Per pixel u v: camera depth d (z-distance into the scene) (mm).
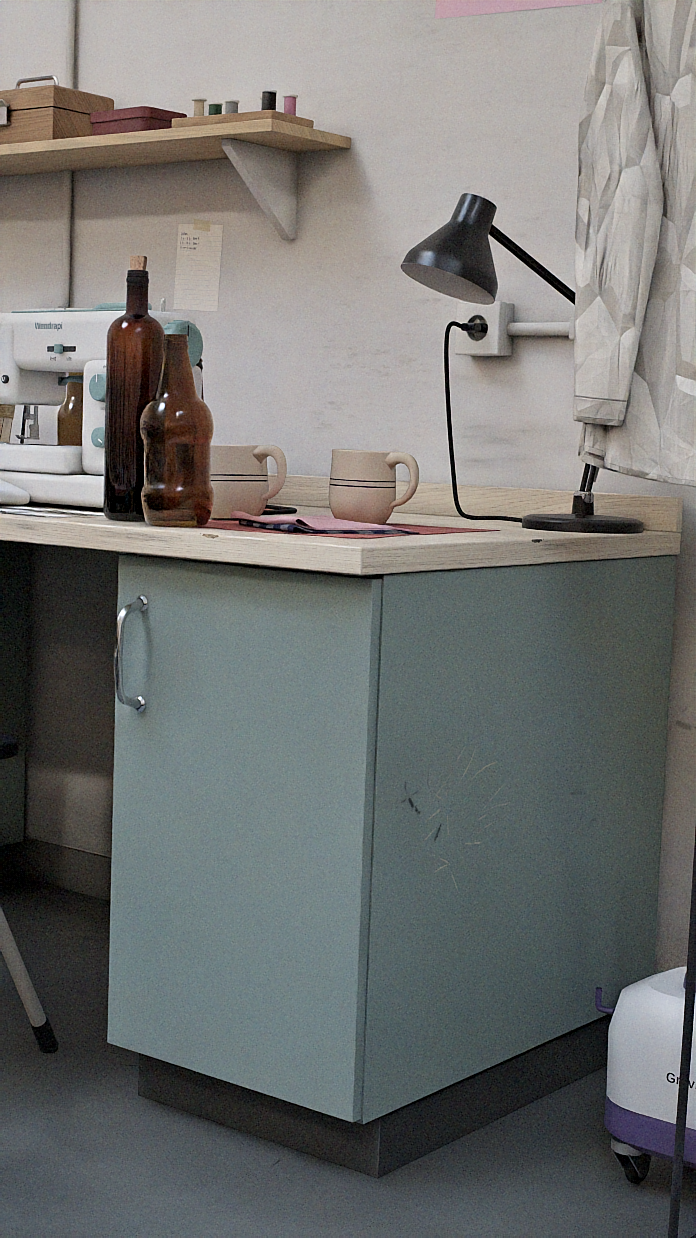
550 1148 2319
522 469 2832
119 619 2276
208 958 2274
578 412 2211
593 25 2710
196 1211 2095
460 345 2838
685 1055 1273
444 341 2751
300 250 3074
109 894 3433
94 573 3421
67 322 2668
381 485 2495
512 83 2802
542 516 2570
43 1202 2104
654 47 2129
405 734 2156
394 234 2954
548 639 2388
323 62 3021
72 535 2332
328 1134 2248
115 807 2359
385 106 2950
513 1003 2403
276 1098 2296
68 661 3478
